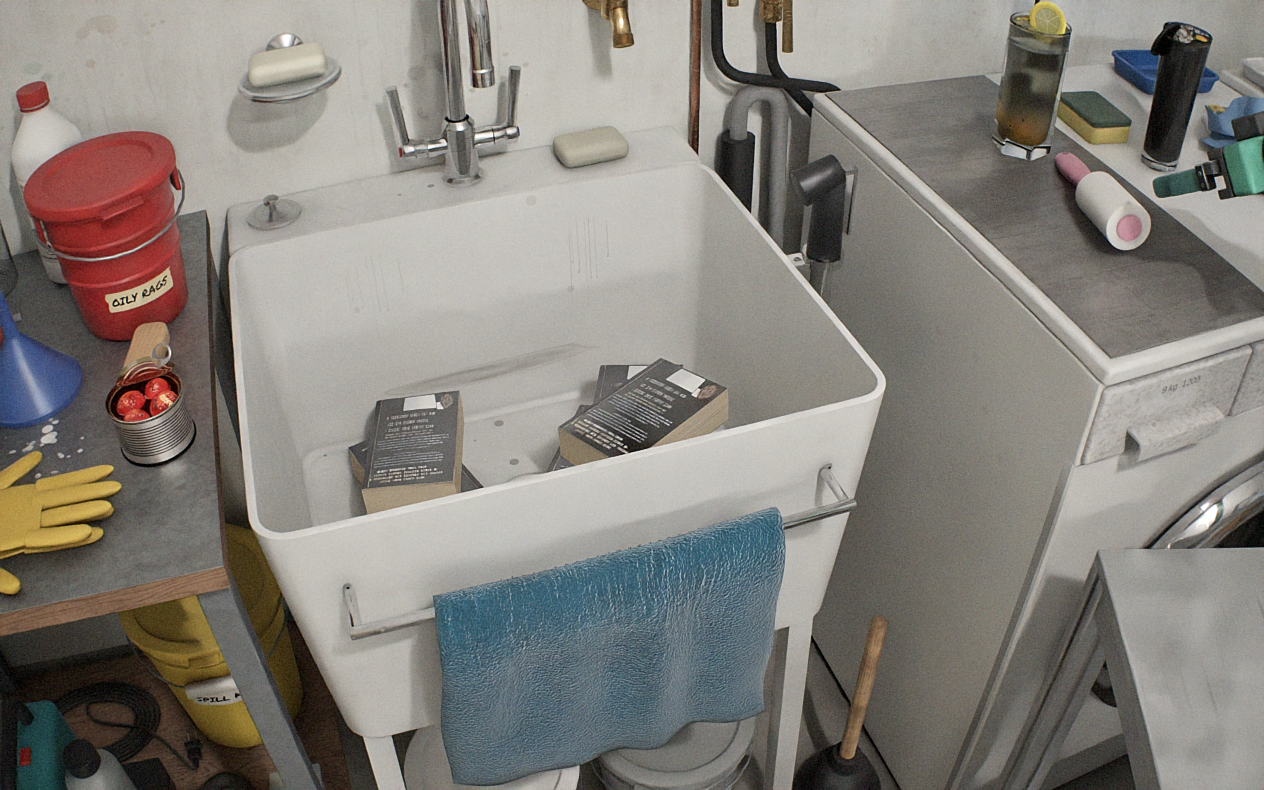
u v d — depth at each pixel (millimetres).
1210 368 1019
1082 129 1329
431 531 928
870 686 1429
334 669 1013
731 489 1029
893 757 1607
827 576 1197
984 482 1216
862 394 1077
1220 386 1046
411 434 1295
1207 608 953
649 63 1401
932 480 1334
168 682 1392
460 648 913
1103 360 973
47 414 986
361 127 1318
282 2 1186
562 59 1357
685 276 1458
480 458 1408
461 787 1365
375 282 1312
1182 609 954
